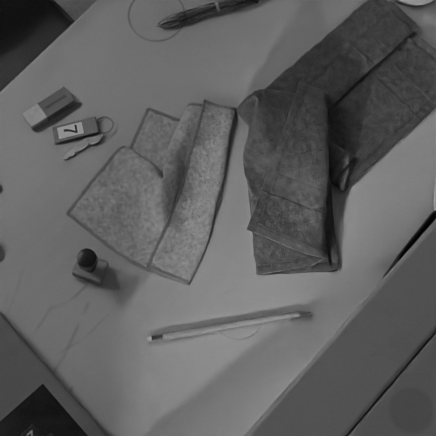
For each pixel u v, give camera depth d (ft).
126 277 4.038
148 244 4.069
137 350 3.957
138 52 4.313
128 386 3.917
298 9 4.384
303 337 3.984
